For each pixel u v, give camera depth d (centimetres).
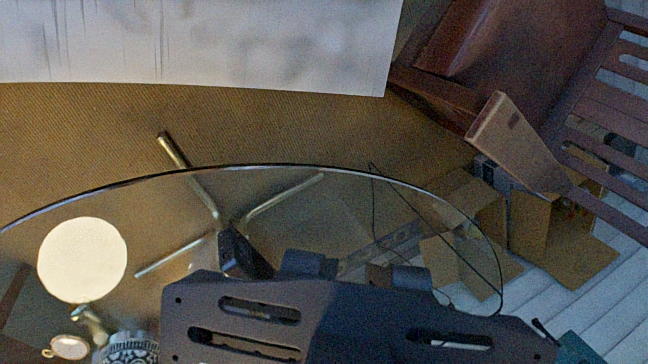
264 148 107.7
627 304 104.5
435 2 70.9
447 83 61.5
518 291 127.4
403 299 10.5
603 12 76.3
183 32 28.2
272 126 105.0
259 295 11.0
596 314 107.7
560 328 109.3
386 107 116.0
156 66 28.7
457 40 62.3
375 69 36.3
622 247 122.7
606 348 97.4
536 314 117.3
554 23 68.6
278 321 11.1
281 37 31.3
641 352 90.6
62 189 90.7
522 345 10.0
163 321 11.4
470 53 61.5
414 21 103.9
